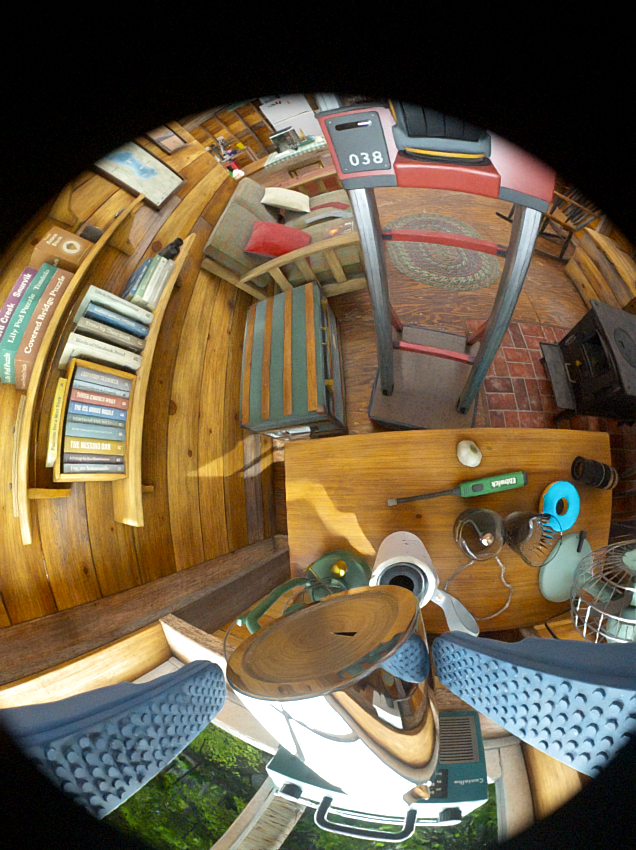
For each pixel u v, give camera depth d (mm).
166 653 407
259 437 1335
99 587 452
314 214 860
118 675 266
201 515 906
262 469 1364
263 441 1376
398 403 1007
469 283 914
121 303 337
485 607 337
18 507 175
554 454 279
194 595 586
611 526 582
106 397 388
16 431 161
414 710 55
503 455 324
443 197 763
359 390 1260
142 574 608
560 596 255
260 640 107
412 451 387
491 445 332
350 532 436
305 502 468
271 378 977
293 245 785
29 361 157
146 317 429
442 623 370
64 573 346
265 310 986
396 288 1113
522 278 238
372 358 1218
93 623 392
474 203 660
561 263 509
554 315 698
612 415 497
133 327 400
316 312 881
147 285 389
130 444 463
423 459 381
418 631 70
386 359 771
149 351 449
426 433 376
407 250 1030
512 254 202
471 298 935
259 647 99
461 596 357
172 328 677
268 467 1427
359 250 709
